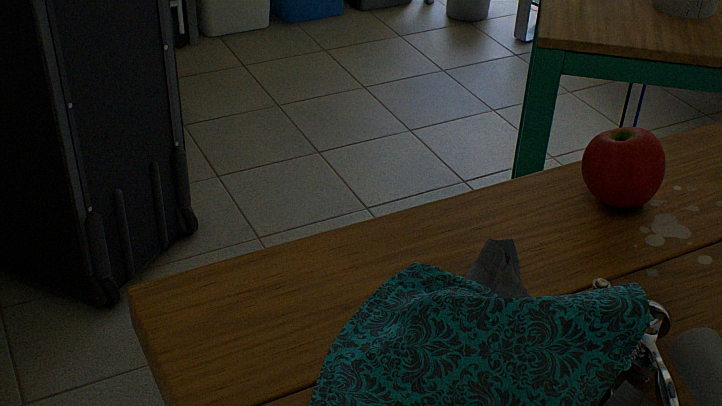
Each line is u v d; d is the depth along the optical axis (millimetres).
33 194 1741
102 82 1681
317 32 3124
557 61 1183
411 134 2551
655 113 2706
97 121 1701
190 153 2425
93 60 1640
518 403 532
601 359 540
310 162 2407
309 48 3011
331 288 642
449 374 554
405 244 689
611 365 537
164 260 2035
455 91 2784
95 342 1807
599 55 1169
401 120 2618
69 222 1747
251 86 2766
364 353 580
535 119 1241
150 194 1937
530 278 660
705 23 1223
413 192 2302
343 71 2874
